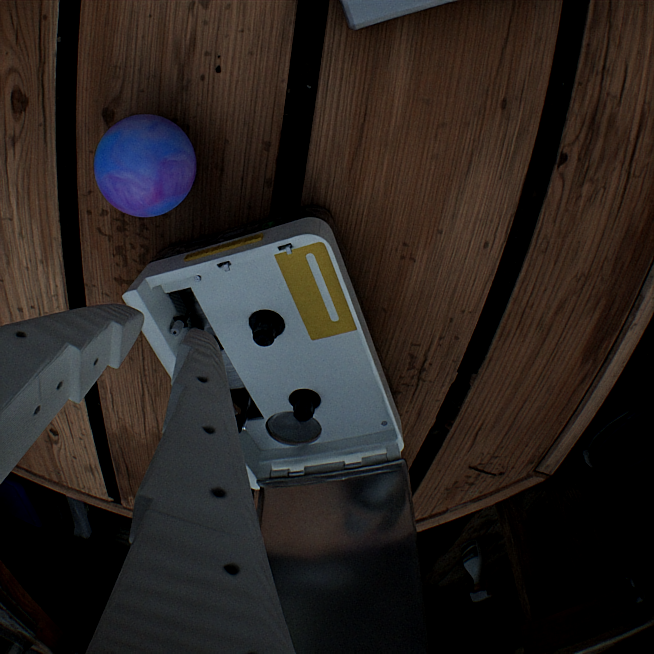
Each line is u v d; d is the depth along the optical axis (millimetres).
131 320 70
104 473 235
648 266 150
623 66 130
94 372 64
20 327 55
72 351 57
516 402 178
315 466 160
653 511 751
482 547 1059
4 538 1317
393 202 156
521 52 135
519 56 135
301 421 153
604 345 164
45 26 152
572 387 172
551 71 136
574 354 167
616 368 167
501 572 1121
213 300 152
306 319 149
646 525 714
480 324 167
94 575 1090
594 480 924
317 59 145
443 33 137
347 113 149
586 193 146
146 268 154
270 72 148
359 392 157
